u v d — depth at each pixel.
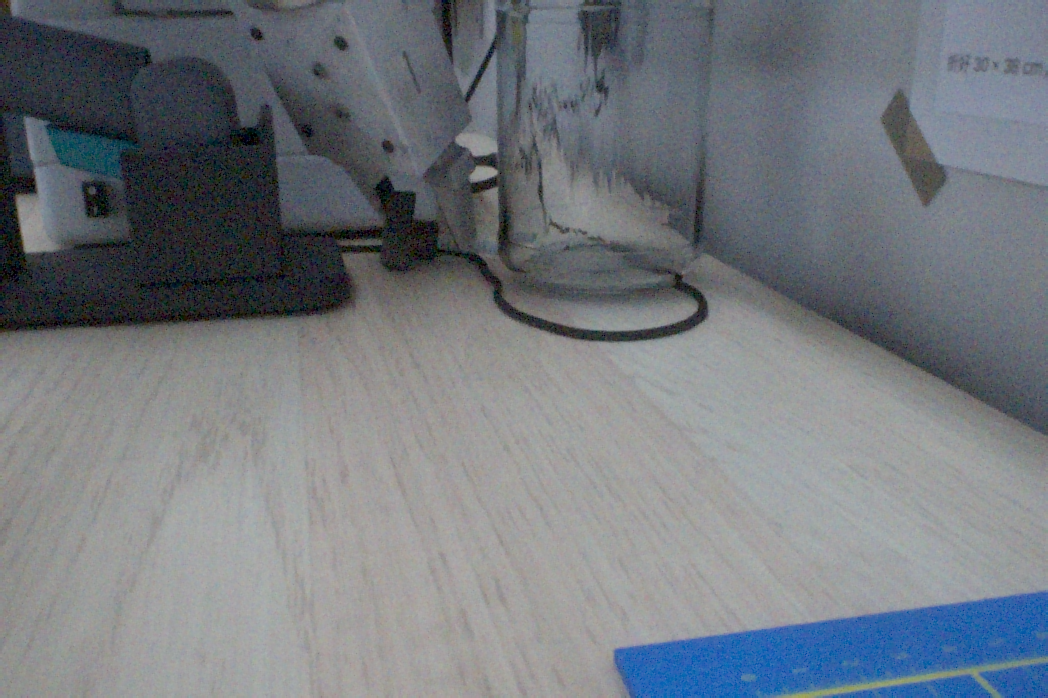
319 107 0.434
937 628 0.190
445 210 0.469
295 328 0.393
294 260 0.436
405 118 0.415
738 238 0.519
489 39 1.103
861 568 0.218
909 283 0.376
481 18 1.132
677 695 0.172
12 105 0.391
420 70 0.415
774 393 0.321
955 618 0.193
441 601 0.206
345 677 0.182
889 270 0.388
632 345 0.370
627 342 0.373
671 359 0.354
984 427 0.293
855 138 0.405
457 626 0.198
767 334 0.382
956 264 0.348
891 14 0.374
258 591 0.210
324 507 0.247
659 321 0.400
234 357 0.359
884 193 0.388
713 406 0.310
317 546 0.228
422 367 0.347
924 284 0.367
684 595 0.208
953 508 0.244
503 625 0.198
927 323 0.367
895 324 0.387
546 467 0.268
